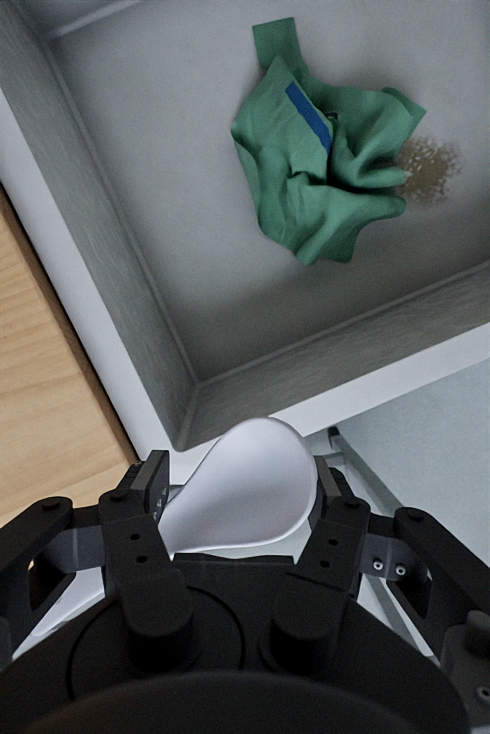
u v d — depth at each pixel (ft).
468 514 4.510
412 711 0.214
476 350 1.064
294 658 0.226
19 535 0.340
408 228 1.733
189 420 1.324
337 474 0.522
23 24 1.339
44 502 0.383
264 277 1.727
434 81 1.634
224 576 0.308
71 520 0.388
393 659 0.244
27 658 0.234
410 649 0.252
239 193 1.658
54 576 0.383
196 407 1.471
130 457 1.015
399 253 1.750
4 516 0.985
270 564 0.324
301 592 0.257
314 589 0.260
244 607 0.278
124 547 0.305
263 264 1.716
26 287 0.892
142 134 1.591
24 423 0.947
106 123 1.575
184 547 0.511
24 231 0.943
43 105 1.171
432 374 1.067
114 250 1.309
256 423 0.527
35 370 0.926
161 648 0.222
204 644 0.248
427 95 1.641
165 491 0.510
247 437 0.545
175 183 1.633
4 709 0.205
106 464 0.980
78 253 0.949
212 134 1.610
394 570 0.395
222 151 1.624
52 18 1.449
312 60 1.587
